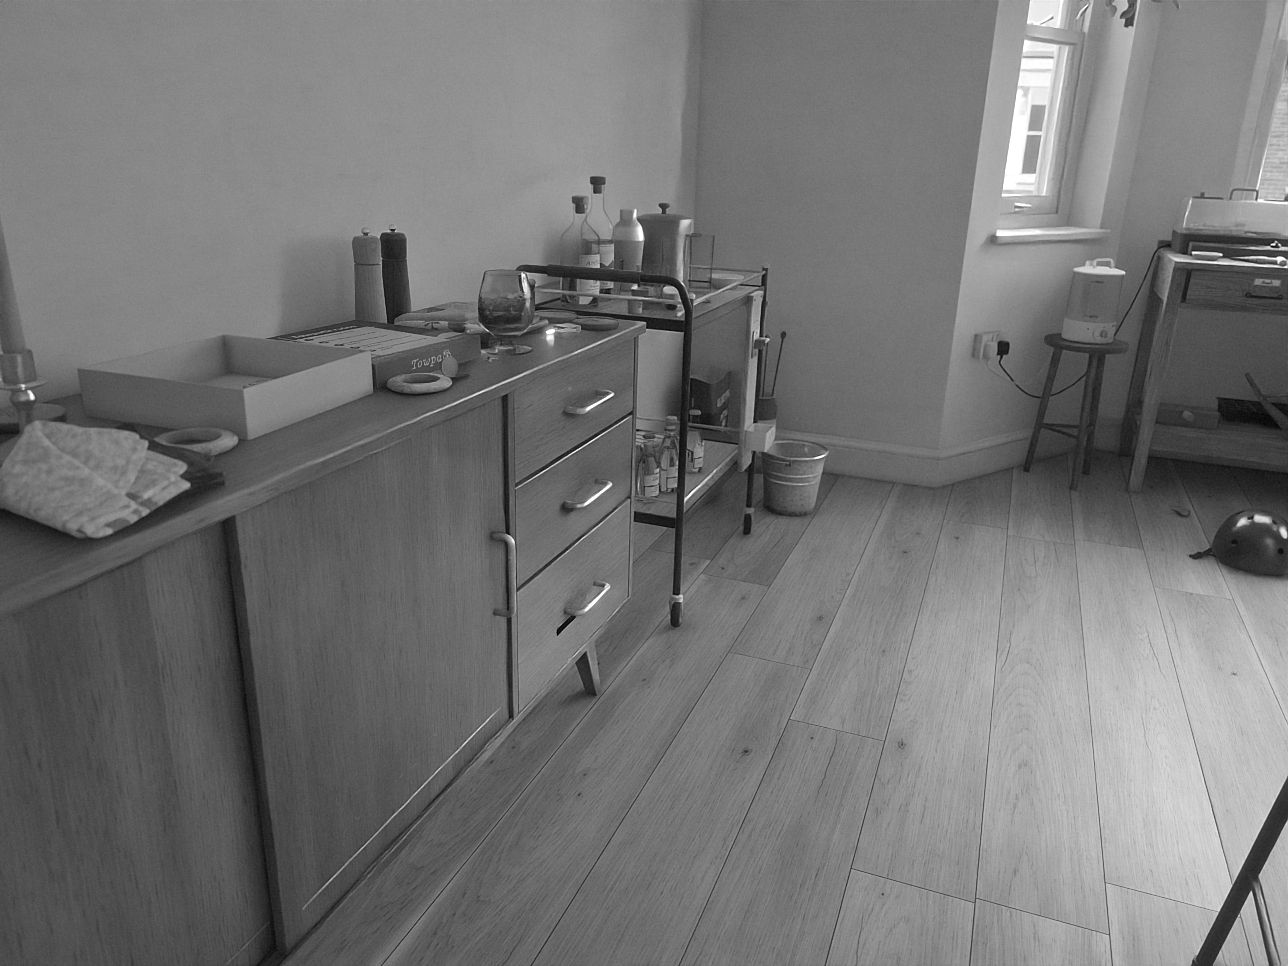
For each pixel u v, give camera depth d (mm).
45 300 1209
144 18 1281
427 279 1980
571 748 1900
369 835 1270
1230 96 3467
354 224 1741
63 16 1177
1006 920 1508
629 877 1571
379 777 1272
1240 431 3439
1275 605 2615
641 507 2359
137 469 878
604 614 1951
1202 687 2195
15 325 970
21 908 821
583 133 2553
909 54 3083
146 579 894
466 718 1475
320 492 1075
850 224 3303
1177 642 2396
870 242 3297
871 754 1912
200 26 1367
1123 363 3852
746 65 3272
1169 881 1600
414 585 1283
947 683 2177
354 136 1706
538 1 2235
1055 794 1810
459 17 1951
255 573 997
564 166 2479
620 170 2815
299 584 1064
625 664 2213
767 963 1414
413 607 1289
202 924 1031
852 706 2075
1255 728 2042
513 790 1772
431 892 1527
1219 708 2112
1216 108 3493
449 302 1968
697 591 2588
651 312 2247
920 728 2004
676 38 3076
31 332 1198
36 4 1144
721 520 3085
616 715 2015
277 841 1093
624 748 1906
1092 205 3629
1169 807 1783
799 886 1564
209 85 1396
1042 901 1548
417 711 1338
